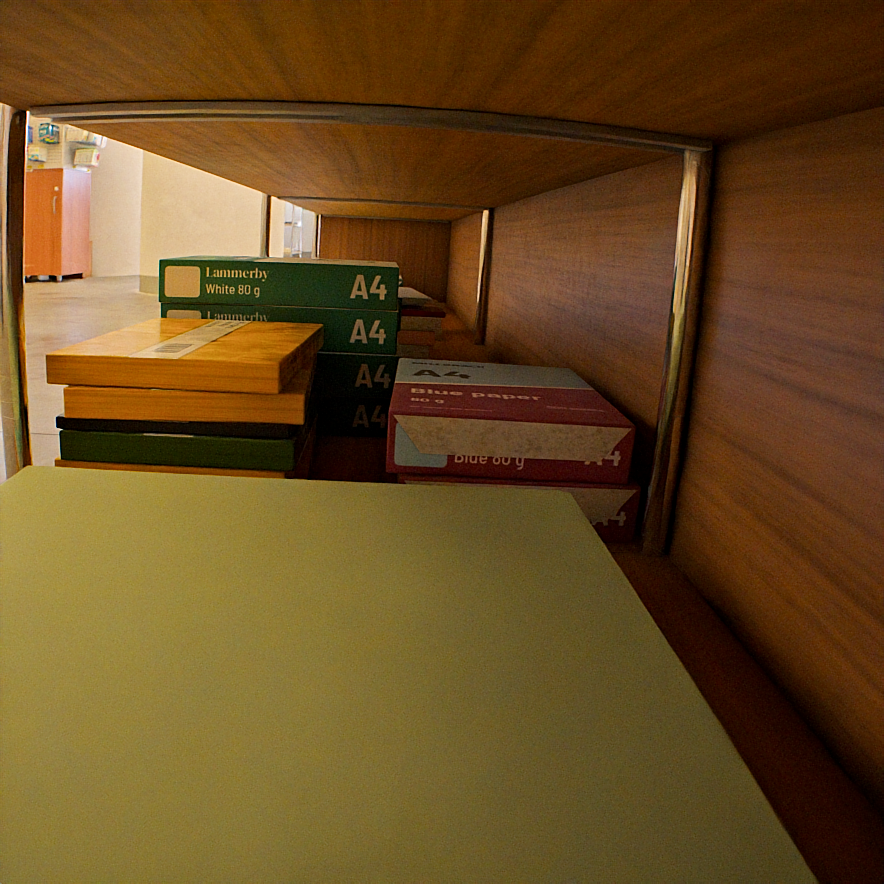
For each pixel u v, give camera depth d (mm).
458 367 880
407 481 644
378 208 2288
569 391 778
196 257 978
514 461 650
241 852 209
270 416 633
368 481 801
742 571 508
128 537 437
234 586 388
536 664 333
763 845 220
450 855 216
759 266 497
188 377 615
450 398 703
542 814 237
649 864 213
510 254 1580
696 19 264
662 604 554
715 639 503
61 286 4712
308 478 748
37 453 1139
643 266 744
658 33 291
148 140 732
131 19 298
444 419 639
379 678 314
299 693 298
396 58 378
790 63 301
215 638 334
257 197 4200
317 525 481
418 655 335
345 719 284
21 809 211
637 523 725
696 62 328
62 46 336
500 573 428
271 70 414
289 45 355
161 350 647
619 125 529
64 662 299
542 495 569
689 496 611
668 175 673
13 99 467
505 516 520
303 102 515
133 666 304
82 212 5295
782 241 464
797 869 207
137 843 206
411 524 494
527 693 310
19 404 576
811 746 380
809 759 368
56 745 246
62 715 263
